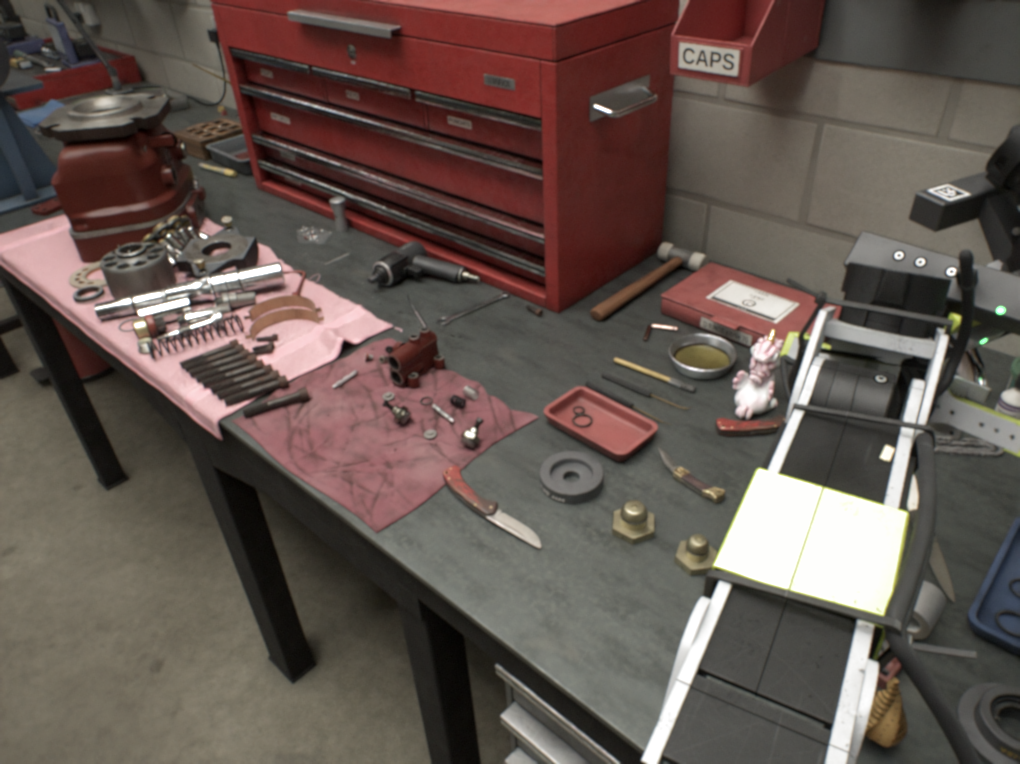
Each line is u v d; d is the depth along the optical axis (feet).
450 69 4.354
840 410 1.416
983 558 3.027
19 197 6.604
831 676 0.933
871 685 0.900
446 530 3.277
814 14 4.024
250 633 6.436
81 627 6.563
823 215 4.650
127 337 4.675
